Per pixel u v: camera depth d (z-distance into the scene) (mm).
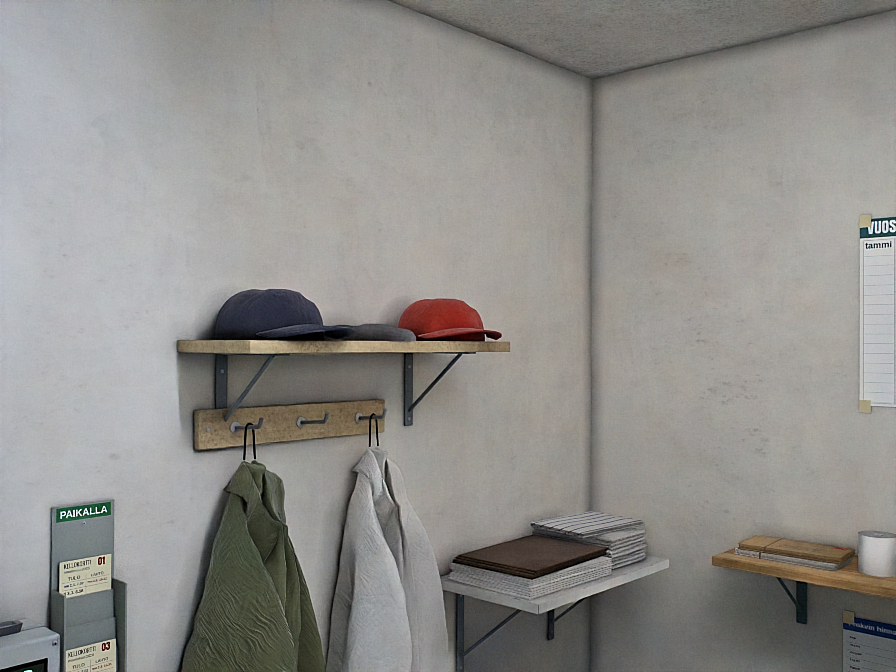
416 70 2028
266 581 1550
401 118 1994
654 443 2400
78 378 1458
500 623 2039
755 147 2219
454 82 2121
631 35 2179
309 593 1803
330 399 1843
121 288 1512
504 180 2257
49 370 1423
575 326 2483
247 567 1551
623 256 2470
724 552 2067
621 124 2478
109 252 1497
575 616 2480
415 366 2024
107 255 1494
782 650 2162
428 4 1986
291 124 1772
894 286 1996
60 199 1437
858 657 2040
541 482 2368
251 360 1702
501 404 2247
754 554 2015
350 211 1884
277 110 1747
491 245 2220
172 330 1581
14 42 1385
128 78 1522
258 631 1549
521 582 1906
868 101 2040
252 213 1705
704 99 2312
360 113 1905
